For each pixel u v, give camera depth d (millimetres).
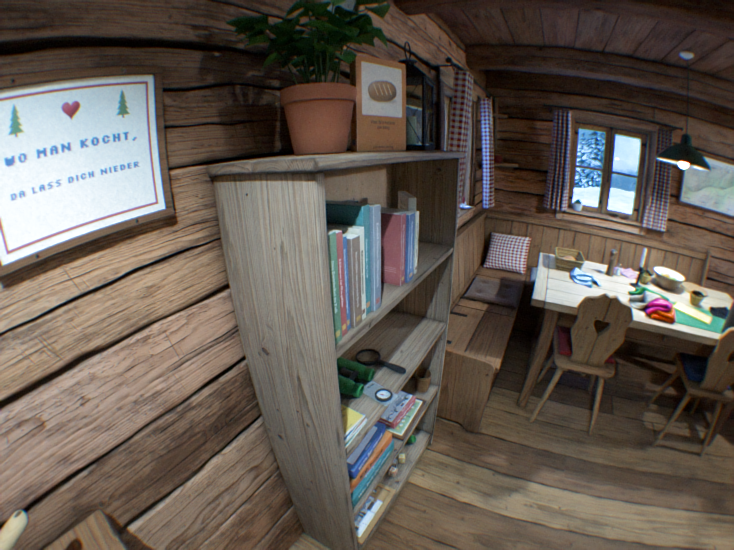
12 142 235
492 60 1736
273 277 574
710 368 1058
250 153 647
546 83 2154
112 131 371
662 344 1286
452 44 1562
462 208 2210
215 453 719
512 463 1450
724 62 791
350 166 499
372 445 973
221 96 539
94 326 414
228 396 716
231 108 568
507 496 1273
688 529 795
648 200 1952
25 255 290
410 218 810
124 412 474
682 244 1980
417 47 1200
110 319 442
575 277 1733
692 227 1886
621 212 2266
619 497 1110
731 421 1258
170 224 521
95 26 280
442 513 1232
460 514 1217
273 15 571
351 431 775
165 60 412
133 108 390
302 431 736
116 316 452
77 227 360
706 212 1766
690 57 905
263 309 625
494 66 1767
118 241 437
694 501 910
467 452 1553
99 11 273
